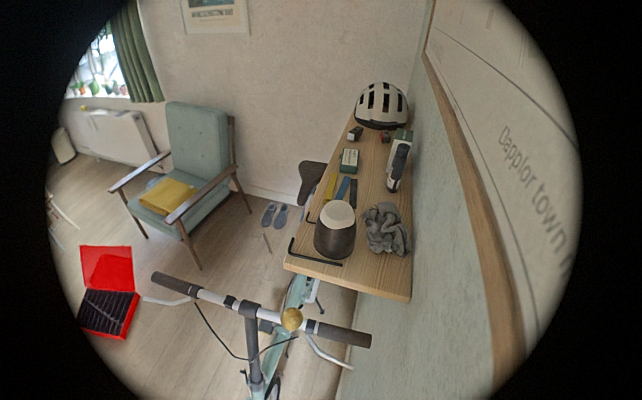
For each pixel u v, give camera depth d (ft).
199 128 5.136
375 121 2.694
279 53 4.498
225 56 4.839
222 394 3.633
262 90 5.128
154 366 3.843
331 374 3.959
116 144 7.455
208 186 4.962
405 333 1.212
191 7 4.263
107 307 4.519
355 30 3.861
